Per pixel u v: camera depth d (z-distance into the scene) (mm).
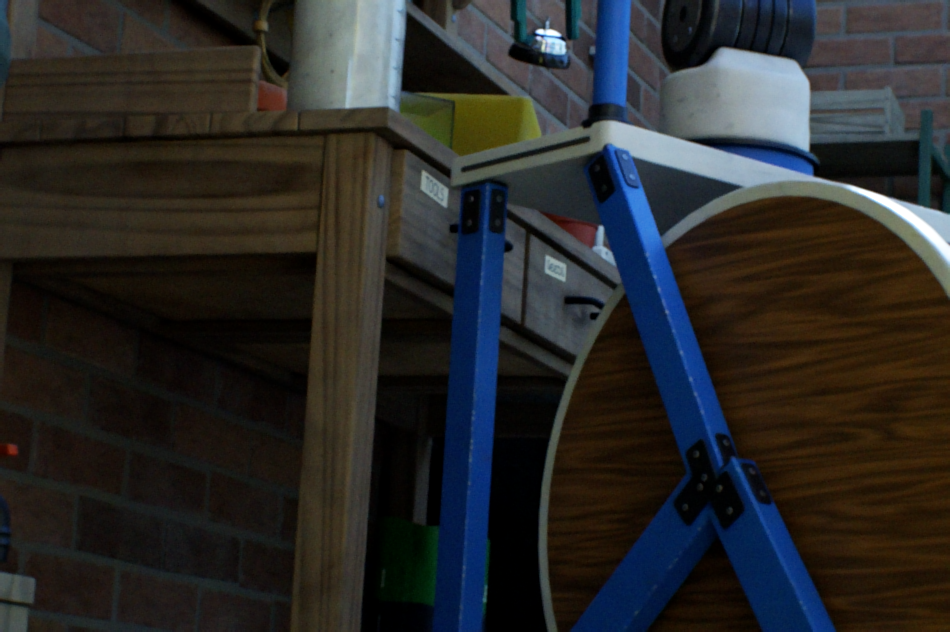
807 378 2091
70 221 2595
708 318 2201
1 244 2620
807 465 2075
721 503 2084
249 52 2551
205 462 3229
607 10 2331
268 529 3403
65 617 2888
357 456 2437
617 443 2270
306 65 2568
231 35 3307
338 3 2567
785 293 2129
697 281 2220
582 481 2301
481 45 4200
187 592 3175
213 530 3249
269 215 2512
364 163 2479
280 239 2502
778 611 2014
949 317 1977
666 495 2207
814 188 2123
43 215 2608
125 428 3022
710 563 2148
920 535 1963
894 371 2014
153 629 3091
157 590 3099
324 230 2480
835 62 5423
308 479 2434
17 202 2623
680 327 2180
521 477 3861
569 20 3253
